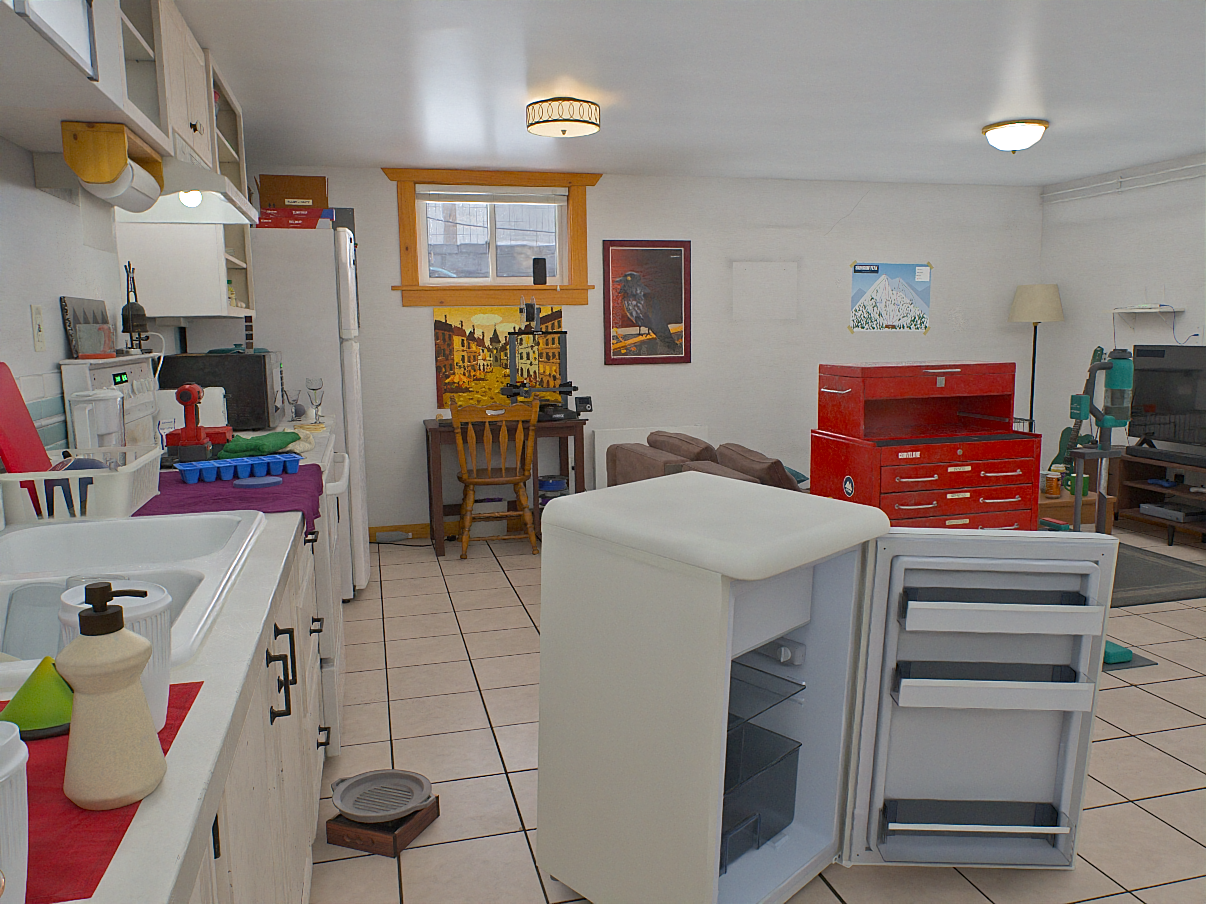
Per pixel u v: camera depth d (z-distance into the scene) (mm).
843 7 2737
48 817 709
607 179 5673
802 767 2172
